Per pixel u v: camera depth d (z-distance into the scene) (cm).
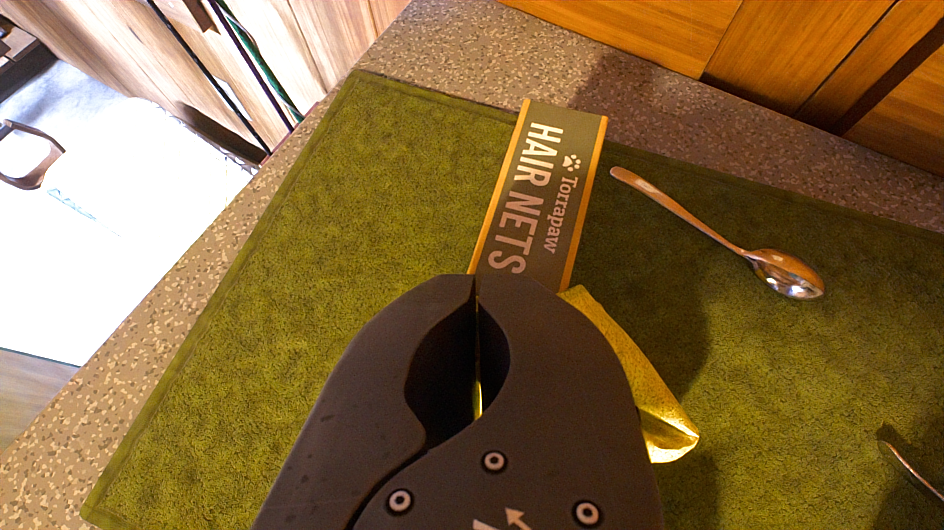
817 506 23.3
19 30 154.8
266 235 30.2
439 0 38.6
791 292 27.0
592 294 27.9
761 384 25.6
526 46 36.3
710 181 30.7
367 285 28.6
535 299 13.4
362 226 30.2
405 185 31.3
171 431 25.7
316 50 67.3
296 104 86.4
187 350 27.4
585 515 7.1
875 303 27.2
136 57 115.2
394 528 7.1
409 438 8.6
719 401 25.3
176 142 111.5
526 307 12.8
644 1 32.0
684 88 34.2
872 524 22.9
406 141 32.7
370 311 28.0
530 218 19.8
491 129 32.9
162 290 29.4
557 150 21.1
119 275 130.0
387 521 7.2
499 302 13.2
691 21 31.4
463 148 32.3
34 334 124.1
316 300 28.3
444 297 13.7
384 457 8.3
